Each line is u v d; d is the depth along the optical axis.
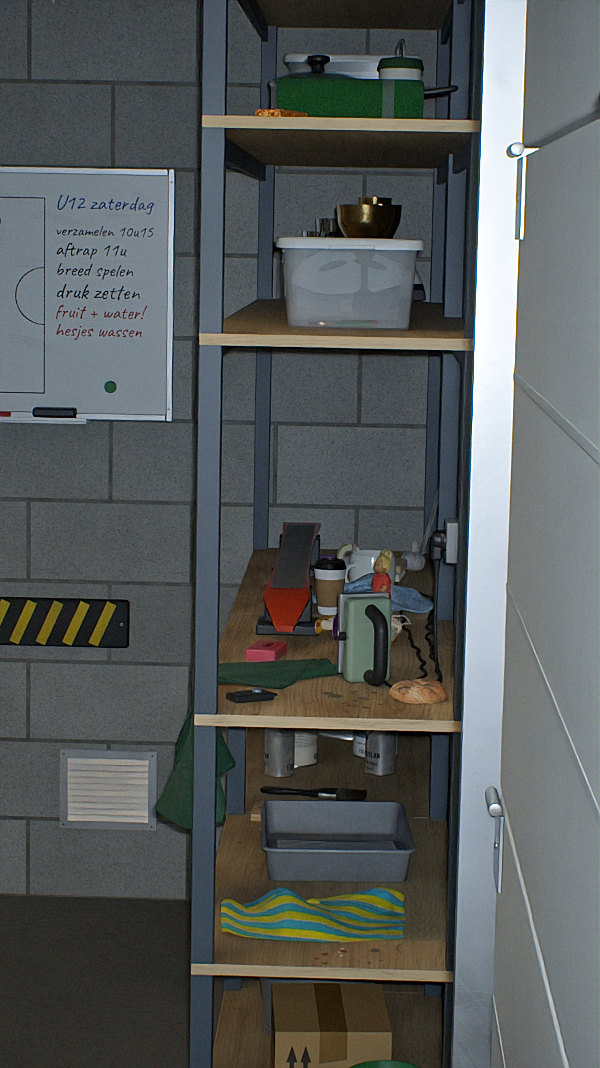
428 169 5.079
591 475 1.227
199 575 3.353
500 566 1.913
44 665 5.275
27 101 5.084
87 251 5.118
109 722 5.291
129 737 5.295
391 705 3.475
